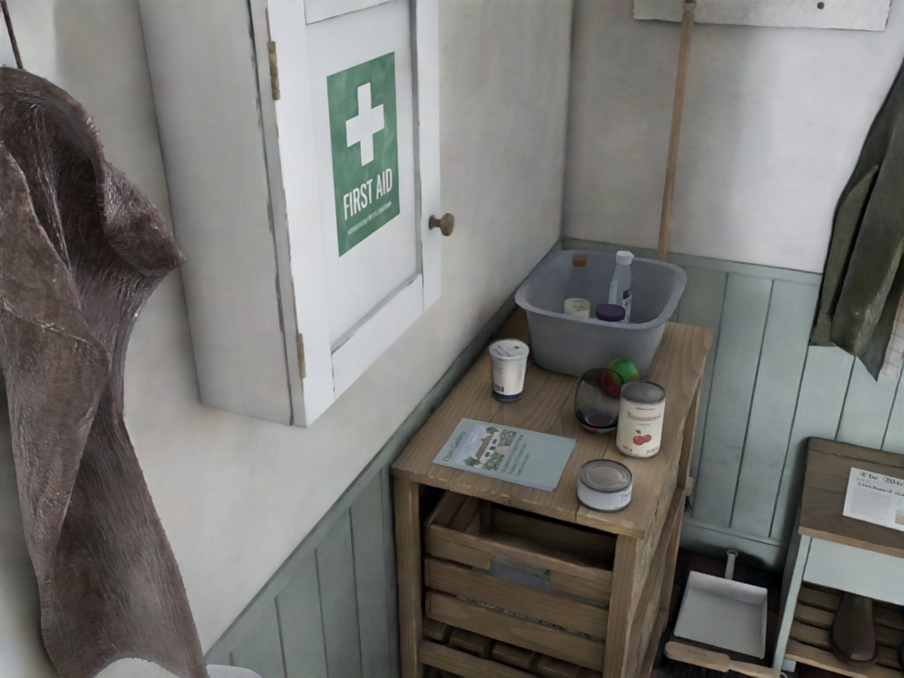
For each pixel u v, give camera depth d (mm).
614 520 1378
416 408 1597
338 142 921
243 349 933
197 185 863
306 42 818
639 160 2173
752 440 2373
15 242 639
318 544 1323
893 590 1978
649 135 2137
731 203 2130
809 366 2223
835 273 2083
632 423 1499
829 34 1895
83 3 744
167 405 942
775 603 2412
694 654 2167
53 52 725
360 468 1424
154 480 944
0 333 675
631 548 1394
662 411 1499
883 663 2170
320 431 1274
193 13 781
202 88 812
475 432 1594
